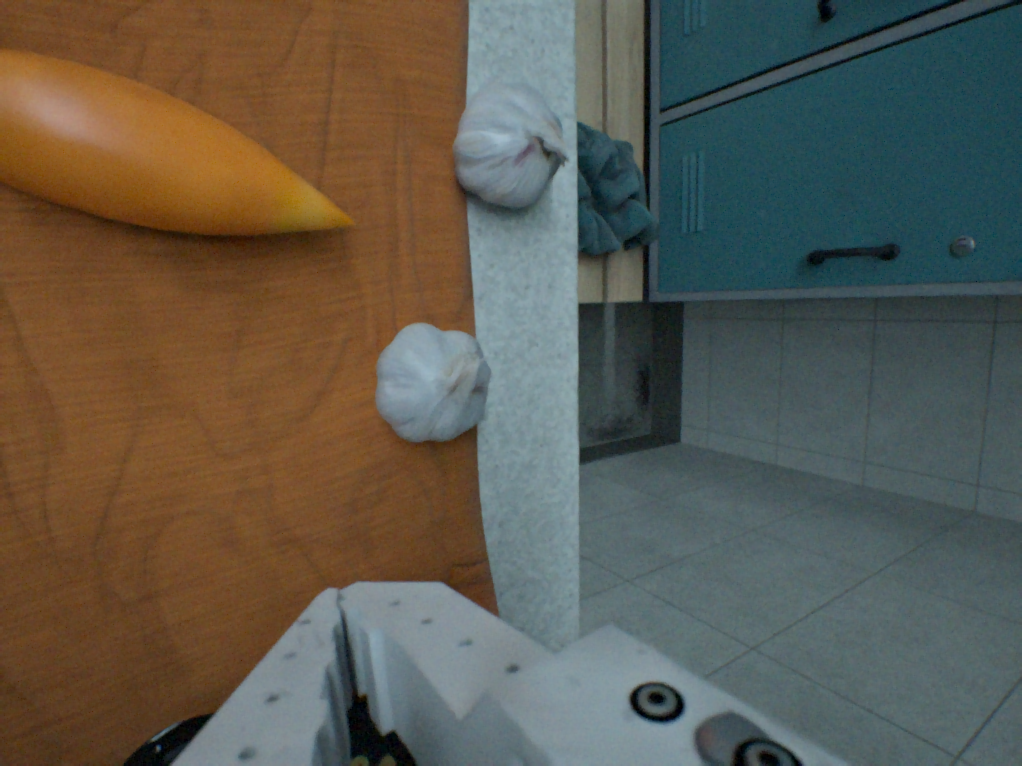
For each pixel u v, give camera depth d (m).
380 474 0.249
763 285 0.815
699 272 0.906
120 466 0.194
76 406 0.185
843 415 1.193
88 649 0.195
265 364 0.217
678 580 0.792
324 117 0.218
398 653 0.082
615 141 0.846
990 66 0.568
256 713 0.068
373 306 0.238
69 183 0.152
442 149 0.247
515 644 0.077
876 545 0.882
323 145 0.220
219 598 0.217
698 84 0.869
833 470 1.223
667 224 0.951
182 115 0.161
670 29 0.901
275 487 0.225
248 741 0.063
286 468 0.226
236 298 0.209
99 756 0.200
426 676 0.072
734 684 0.570
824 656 0.610
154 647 0.206
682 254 0.931
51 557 0.186
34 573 0.184
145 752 0.177
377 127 0.230
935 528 0.939
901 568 0.803
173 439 0.203
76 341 0.183
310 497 0.233
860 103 0.678
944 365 1.026
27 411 0.178
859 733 0.497
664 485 1.208
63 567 0.188
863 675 0.575
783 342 1.291
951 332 1.011
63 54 0.172
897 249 0.660
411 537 0.261
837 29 0.690
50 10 0.169
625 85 0.892
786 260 0.781
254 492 0.220
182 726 0.183
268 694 0.072
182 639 0.212
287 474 0.227
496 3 0.255
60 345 0.181
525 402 0.290
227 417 0.212
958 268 0.613
